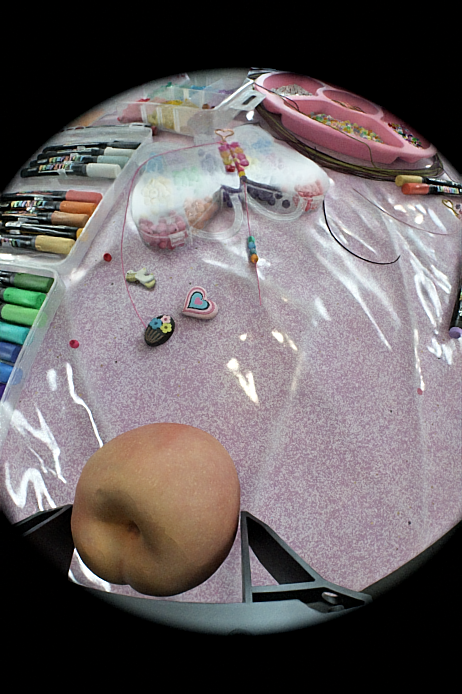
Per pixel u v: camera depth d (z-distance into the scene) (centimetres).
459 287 21.3
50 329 17.9
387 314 20.3
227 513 9.1
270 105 26.7
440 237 24.3
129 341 18.0
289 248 21.8
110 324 18.3
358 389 18.0
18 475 14.3
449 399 18.2
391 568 13.9
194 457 9.7
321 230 22.9
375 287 21.1
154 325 17.6
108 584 12.7
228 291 19.9
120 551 8.3
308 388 17.7
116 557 8.1
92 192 20.9
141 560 7.8
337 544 14.4
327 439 16.6
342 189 25.3
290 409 17.2
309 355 18.6
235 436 16.3
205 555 8.1
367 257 22.2
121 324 18.4
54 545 8.4
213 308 18.4
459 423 17.6
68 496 14.3
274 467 15.8
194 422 16.4
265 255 21.4
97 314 18.5
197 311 18.2
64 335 17.8
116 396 16.6
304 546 14.3
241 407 17.0
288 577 8.2
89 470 9.4
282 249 21.7
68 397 16.3
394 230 23.8
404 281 21.7
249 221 22.6
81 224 20.0
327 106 28.5
